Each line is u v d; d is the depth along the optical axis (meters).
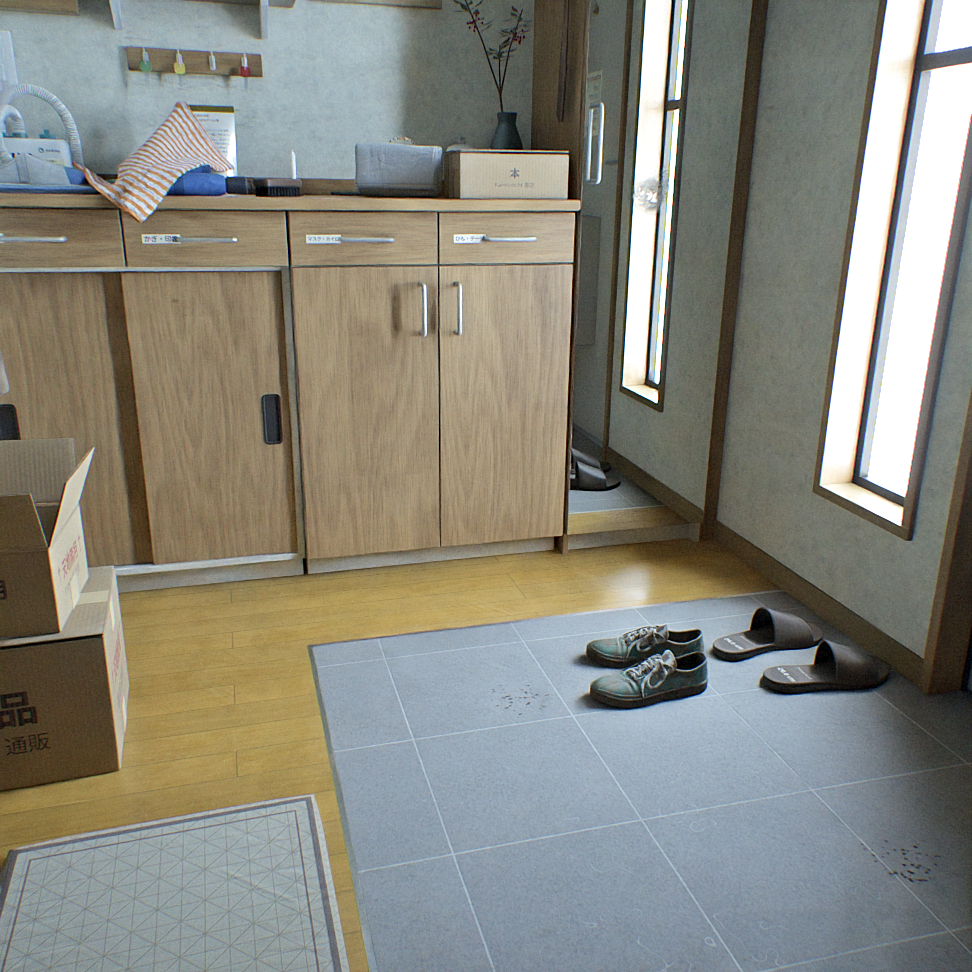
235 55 2.206
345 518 2.238
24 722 1.474
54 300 1.956
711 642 1.994
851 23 1.891
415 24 2.301
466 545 2.412
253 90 2.249
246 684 1.811
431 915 1.251
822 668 1.864
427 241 2.090
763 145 2.212
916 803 1.491
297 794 1.490
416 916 1.249
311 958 1.171
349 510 2.234
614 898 1.284
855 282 1.940
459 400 2.225
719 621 2.090
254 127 2.273
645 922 1.244
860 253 1.922
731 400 2.432
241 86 2.239
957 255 1.652
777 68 2.139
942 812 1.472
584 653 1.941
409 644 1.970
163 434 2.082
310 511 2.209
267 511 2.201
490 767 1.562
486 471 2.300
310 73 2.271
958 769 1.579
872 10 1.831
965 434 1.657
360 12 2.261
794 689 1.798
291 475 2.190
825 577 2.099
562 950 1.198
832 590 2.078
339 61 2.280
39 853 1.350
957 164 1.776
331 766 1.561
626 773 1.551
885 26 1.788
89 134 2.186
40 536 1.405
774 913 1.263
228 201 1.938
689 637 1.918
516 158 2.089
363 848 1.372
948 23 1.778
